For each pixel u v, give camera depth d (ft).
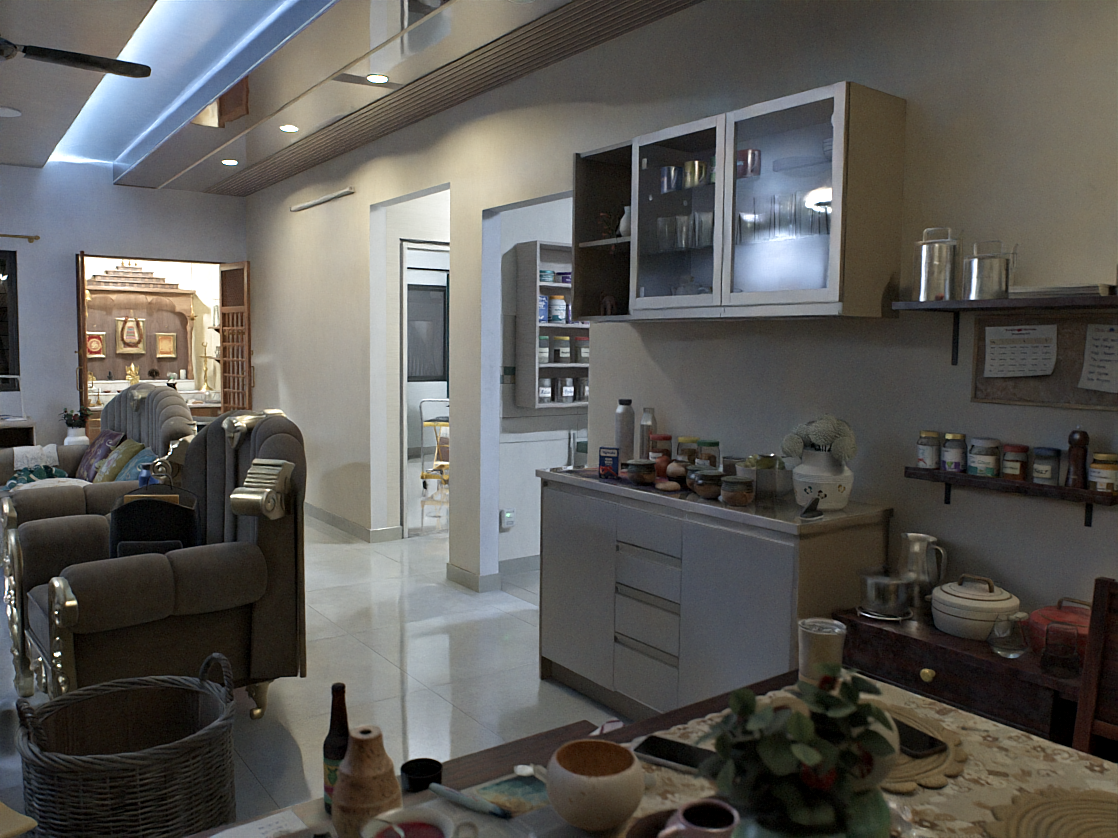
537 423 17.315
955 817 3.786
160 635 9.487
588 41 12.407
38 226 23.003
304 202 22.271
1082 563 7.565
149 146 20.076
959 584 7.820
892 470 9.060
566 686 11.589
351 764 3.522
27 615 10.450
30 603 10.155
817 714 2.823
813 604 8.430
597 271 11.848
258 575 9.614
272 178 23.148
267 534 9.910
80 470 17.643
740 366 10.691
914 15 8.625
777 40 10.016
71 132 20.439
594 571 10.765
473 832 3.643
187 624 9.661
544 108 13.741
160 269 28.599
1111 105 7.213
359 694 11.208
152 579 8.900
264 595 9.963
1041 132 7.692
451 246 16.272
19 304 22.883
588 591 10.878
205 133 18.096
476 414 15.781
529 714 10.686
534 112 13.964
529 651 12.903
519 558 17.291
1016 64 7.838
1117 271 6.833
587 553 10.864
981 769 4.228
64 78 15.118
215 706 7.784
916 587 8.397
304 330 22.598
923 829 3.640
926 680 7.380
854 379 9.390
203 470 11.770
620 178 11.965
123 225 24.253
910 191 8.759
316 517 22.338
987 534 8.258
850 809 2.996
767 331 10.328
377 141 18.669
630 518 10.178
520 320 16.694
